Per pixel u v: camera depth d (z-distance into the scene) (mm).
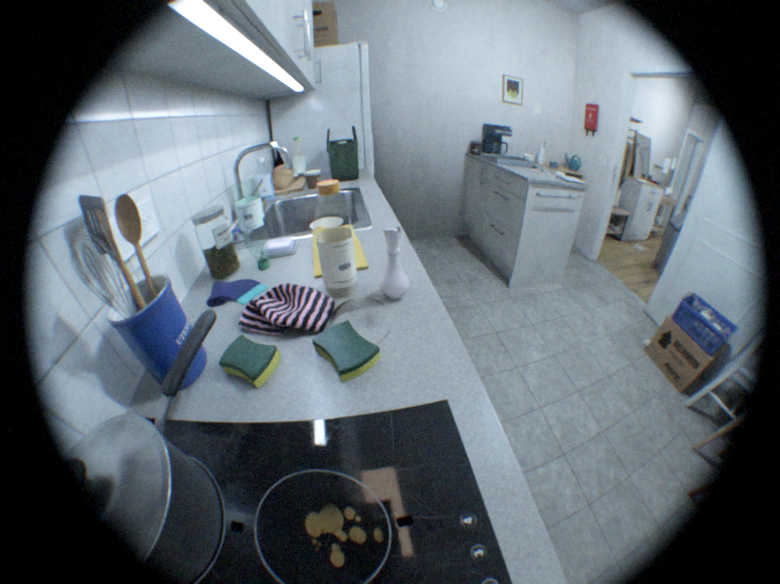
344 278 501
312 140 1467
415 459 270
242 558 156
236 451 262
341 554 176
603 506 700
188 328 345
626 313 1731
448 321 466
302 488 235
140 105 311
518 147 2326
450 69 1785
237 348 380
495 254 2321
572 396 1223
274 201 1122
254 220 535
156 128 381
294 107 1308
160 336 281
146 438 161
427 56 1689
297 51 571
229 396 336
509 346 1575
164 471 143
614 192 1990
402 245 698
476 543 181
